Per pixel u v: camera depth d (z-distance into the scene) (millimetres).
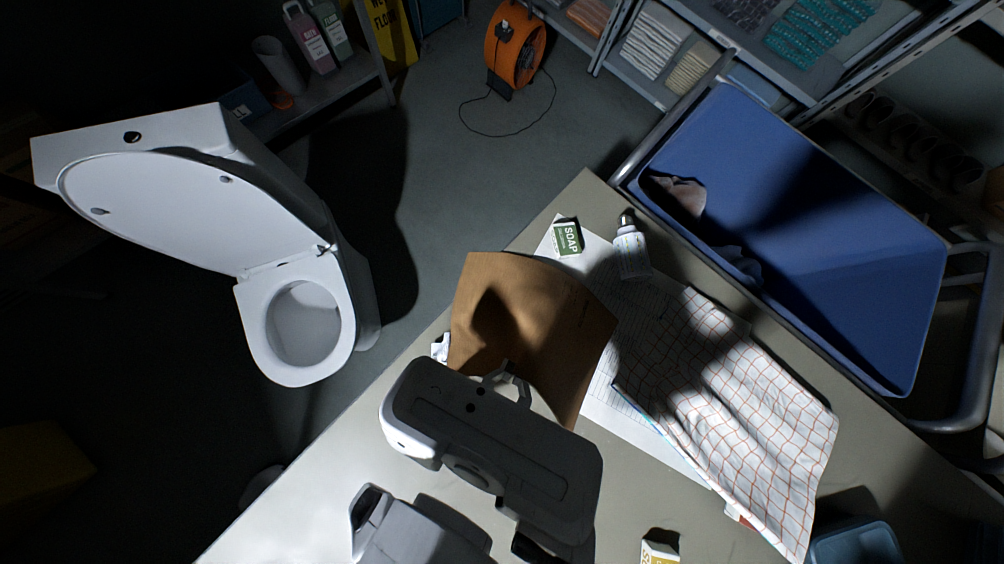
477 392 222
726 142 725
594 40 1651
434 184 1373
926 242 604
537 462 189
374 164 1358
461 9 1657
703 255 499
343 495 303
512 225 1370
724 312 431
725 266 505
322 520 295
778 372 389
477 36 1692
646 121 1691
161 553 878
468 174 1415
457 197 1370
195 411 990
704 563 333
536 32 1415
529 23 1261
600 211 451
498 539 311
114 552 864
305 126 1363
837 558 351
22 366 958
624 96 1725
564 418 281
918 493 394
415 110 1479
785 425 373
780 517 321
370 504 176
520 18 1264
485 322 349
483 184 1411
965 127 1194
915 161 1141
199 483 937
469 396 218
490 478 172
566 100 1648
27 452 817
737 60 1518
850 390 424
